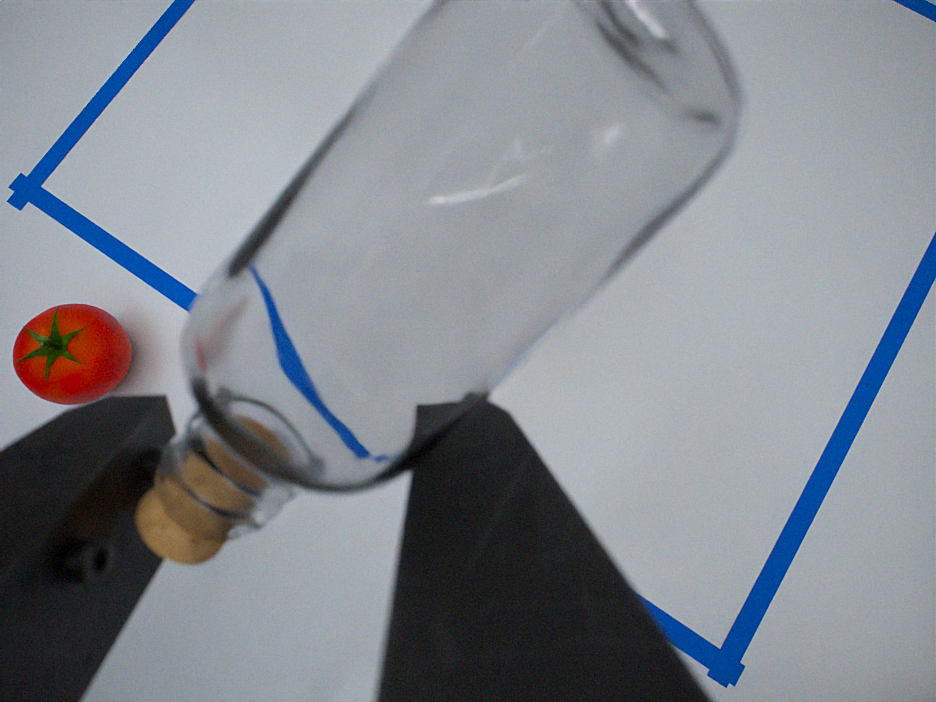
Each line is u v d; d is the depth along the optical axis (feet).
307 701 1.058
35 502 0.256
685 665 0.192
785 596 1.085
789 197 1.237
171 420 0.339
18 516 0.249
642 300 1.197
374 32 1.323
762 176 1.247
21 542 0.236
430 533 0.241
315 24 1.328
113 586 0.284
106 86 1.302
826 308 1.190
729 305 1.193
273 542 1.112
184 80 1.304
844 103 1.279
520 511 0.252
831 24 1.317
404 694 0.182
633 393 1.161
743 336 1.181
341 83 1.298
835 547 1.101
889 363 1.166
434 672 0.189
